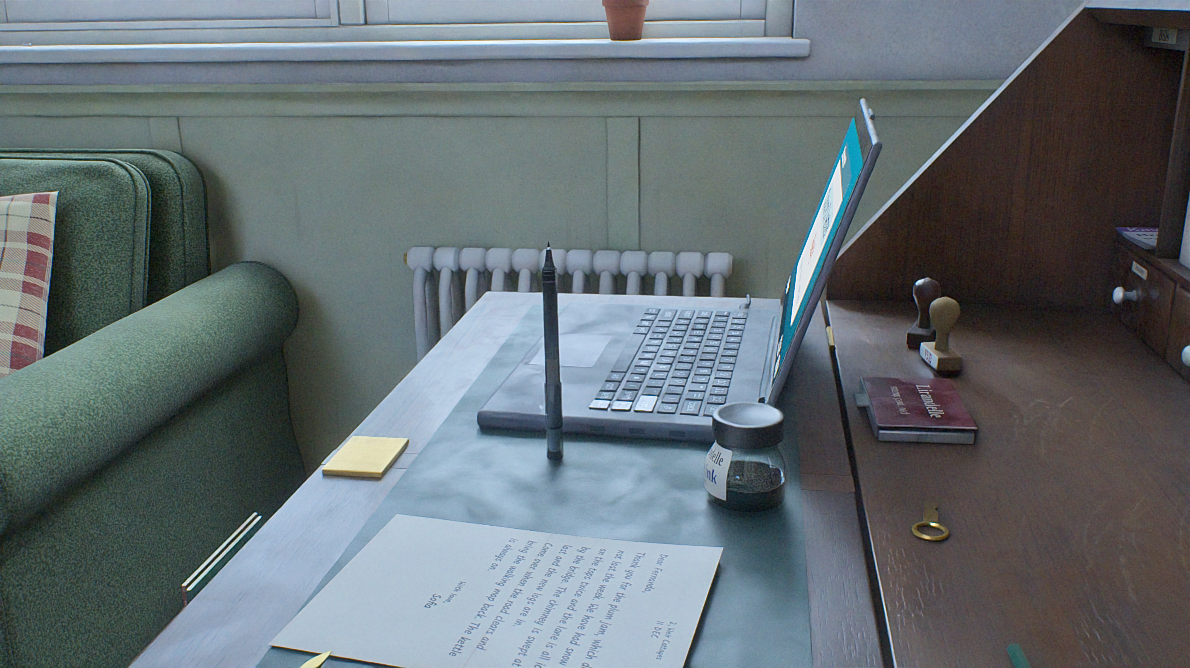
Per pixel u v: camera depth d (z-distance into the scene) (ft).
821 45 6.006
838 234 2.330
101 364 4.924
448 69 6.388
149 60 6.585
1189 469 2.368
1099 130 3.433
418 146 6.521
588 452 2.510
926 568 1.979
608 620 1.812
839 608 1.855
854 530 2.124
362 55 6.354
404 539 2.110
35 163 6.019
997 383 2.909
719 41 6.012
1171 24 2.718
